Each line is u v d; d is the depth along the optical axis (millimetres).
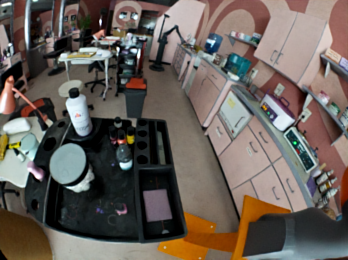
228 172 1197
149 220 234
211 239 471
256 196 799
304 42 439
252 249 176
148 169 301
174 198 279
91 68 1482
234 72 1393
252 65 1298
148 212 248
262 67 1150
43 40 1273
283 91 920
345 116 272
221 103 1507
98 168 288
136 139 348
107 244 536
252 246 185
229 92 1260
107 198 242
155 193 291
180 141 1576
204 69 1744
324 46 331
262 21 979
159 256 593
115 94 1784
